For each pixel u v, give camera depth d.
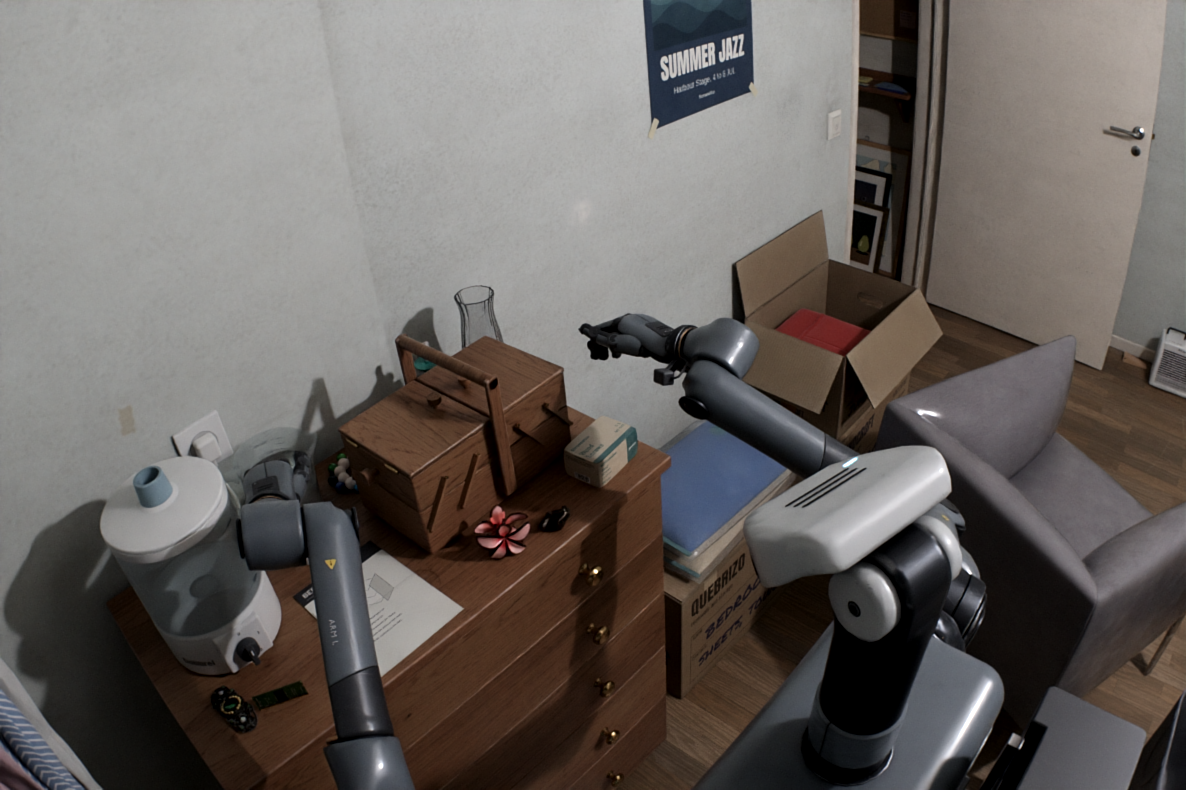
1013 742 0.466
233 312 1.143
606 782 1.609
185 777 1.330
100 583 1.095
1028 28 2.512
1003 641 1.467
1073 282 2.878
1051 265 2.924
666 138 1.759
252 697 0.914
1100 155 2.543
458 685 1.097
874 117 3.458
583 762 1.487
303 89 1.092
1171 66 2.337
